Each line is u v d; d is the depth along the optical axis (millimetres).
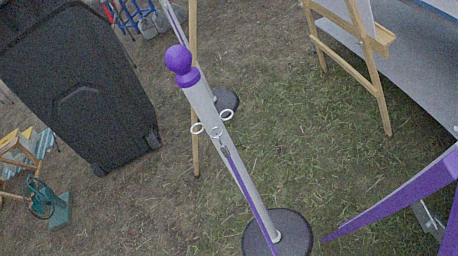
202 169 1476
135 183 1557
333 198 1144
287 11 2310
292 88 1658
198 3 3059
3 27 912
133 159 1692
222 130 533
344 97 1489
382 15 1511
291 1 2420
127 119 1448
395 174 1104
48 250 1409
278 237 1037
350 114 1402
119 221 1411
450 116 938
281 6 2405
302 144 1381
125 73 1463
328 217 1097
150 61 2463
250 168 1381
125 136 1510
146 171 1592
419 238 893
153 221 1350
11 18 907
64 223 1473
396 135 1227
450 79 1049
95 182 1666
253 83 1803
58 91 1207
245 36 2226
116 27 3500
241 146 1497
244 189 565
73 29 1064
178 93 1990
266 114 1591
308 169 1279
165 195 1437
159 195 1449
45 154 2073
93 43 1154
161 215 1361
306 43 1918
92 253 1318
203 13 2809
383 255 912
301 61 1803
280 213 1152
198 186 1412
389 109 1336
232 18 2519
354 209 1069
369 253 939
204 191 1381
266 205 1212
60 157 1976
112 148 1529
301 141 1395
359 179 1157
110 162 1585
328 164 1260
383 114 1126
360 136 1282
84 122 1363
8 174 2103
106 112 1377
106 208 1498
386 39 822
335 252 991
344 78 1582
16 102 3199
